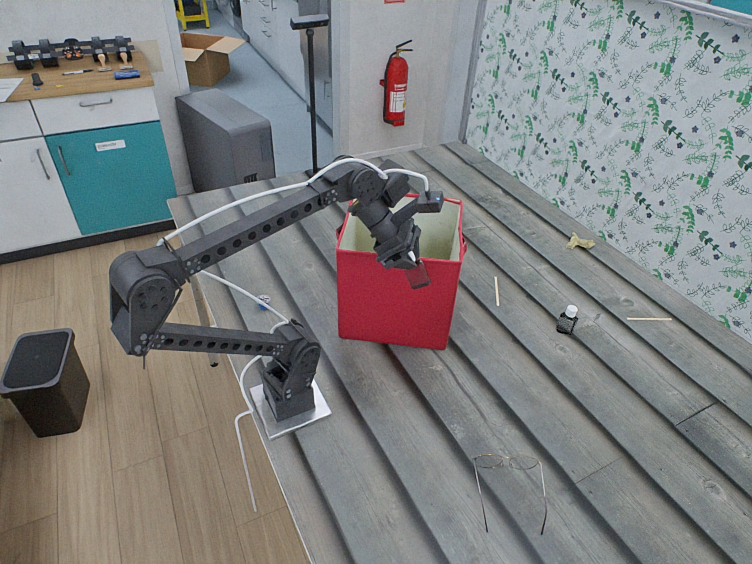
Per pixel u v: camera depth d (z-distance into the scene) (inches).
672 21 52.29
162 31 110.65
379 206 38.70
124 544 67.50
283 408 42.93
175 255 30.29
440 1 131.95
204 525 69.82
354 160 35.21
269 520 70.72
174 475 75.10
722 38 48.61
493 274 61.06
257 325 53.03
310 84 68.72
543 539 37.63
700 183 54.21
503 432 44.46
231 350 36.40
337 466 41.39
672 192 57.28
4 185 98.35
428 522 38.24
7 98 89.97
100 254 113.64
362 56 133.43
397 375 48.78
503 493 40.22
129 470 75.39
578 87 64.69
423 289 46.57
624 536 38.04
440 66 139.16
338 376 48.39
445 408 46.13
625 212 63.47
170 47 113.11
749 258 51.82
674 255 59.13
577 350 52.22
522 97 73.72
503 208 72.49
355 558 36.09
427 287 46.37
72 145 99.40
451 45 131.72
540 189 75.46
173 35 111.65
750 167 49.47
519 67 72.67
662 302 58.46
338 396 46.64
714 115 51.12
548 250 65.24
